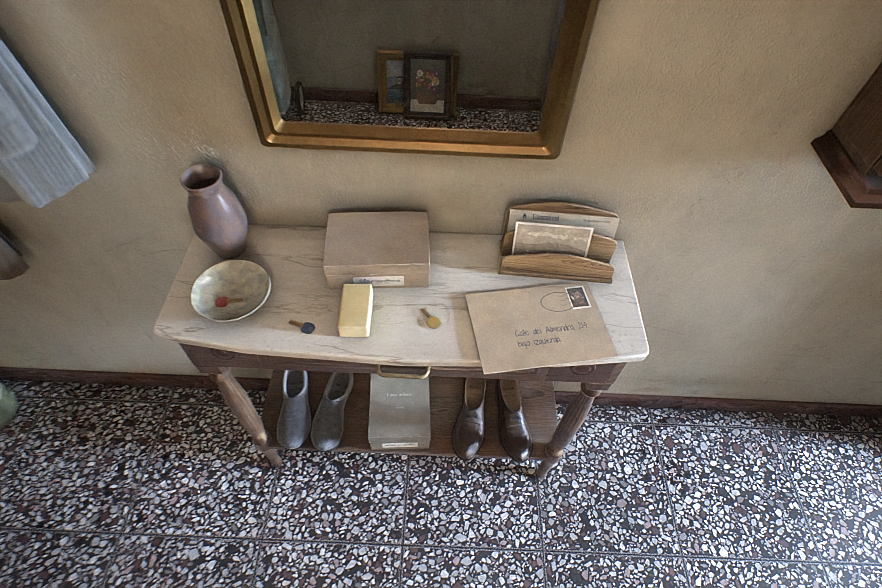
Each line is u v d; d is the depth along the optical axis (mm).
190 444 1646
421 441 1427
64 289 1352
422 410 1436
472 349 958
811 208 1048
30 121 826
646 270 1218
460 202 1065
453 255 1094
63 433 1655
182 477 1585
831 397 1696
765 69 820
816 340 1431
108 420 1685
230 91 880
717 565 1485
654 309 1340
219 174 947
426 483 1597
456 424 1485
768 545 1521
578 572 1463
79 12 783
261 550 1471
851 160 852
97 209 1115
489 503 1567
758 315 1346
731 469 1652
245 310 979
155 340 1543
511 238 1040
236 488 1570
